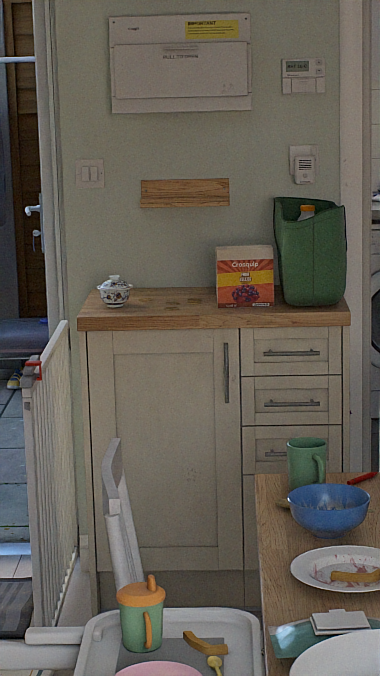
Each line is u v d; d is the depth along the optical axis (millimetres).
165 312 3767
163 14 3982
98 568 3935
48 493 3729
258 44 3992
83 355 3801
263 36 3987
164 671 1950
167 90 3931
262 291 3791
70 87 4035
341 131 4024
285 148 4055
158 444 3858
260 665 2010
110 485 2410
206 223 4109
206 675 2021
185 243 4124
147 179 4086
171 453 3863
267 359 3796
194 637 2123
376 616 2153
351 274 4115
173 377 3815
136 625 2085
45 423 3746
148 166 4078
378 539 2475
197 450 3859
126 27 3904
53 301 4434
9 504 4991
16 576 4320
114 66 3923
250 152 4060
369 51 3988
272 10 3970
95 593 3952
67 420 4190
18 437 5818
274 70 4007
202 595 4013
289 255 3709
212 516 3900
